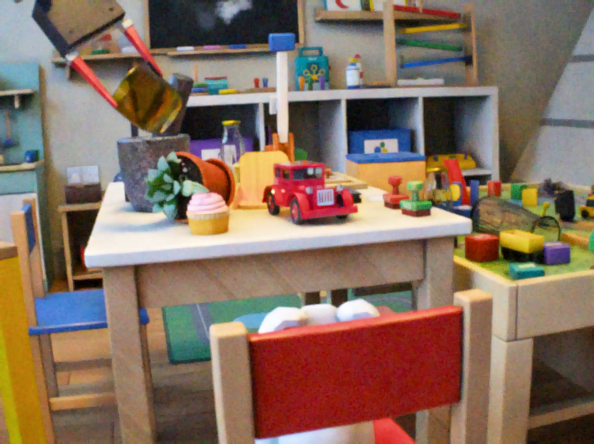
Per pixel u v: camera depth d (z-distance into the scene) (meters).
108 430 1.568
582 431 1.419
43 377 1.422
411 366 0.644
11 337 0.852
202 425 1.592
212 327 0.602
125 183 1.216
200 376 1.899
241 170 1.263
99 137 3.108
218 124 3.220
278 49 1.590
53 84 3.028
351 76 2.967
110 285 0.922
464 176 3.386
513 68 3.510
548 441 1.395
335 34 3.280
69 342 2.206
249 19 3.169
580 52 3.067
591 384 1.112
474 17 3.134
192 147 2.821
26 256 1.380
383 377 0.637
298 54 3.255
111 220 1.147
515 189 1.829
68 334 2.288
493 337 1.003
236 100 2.809
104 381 1.873
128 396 0.949
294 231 0.977
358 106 3.355
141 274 0.939
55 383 1.668
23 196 2.743
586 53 3.027
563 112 3.112
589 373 1.118
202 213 0.968
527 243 1.102
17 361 0.859
